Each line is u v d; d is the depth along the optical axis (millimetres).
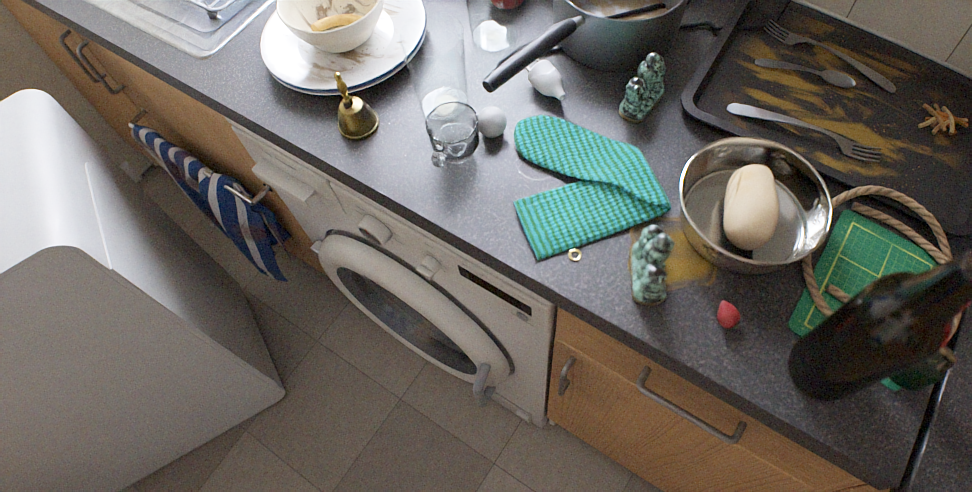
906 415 544
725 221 612
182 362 1146
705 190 669
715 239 640
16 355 869
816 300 594
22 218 774
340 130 747
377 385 1536
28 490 1193
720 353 587
